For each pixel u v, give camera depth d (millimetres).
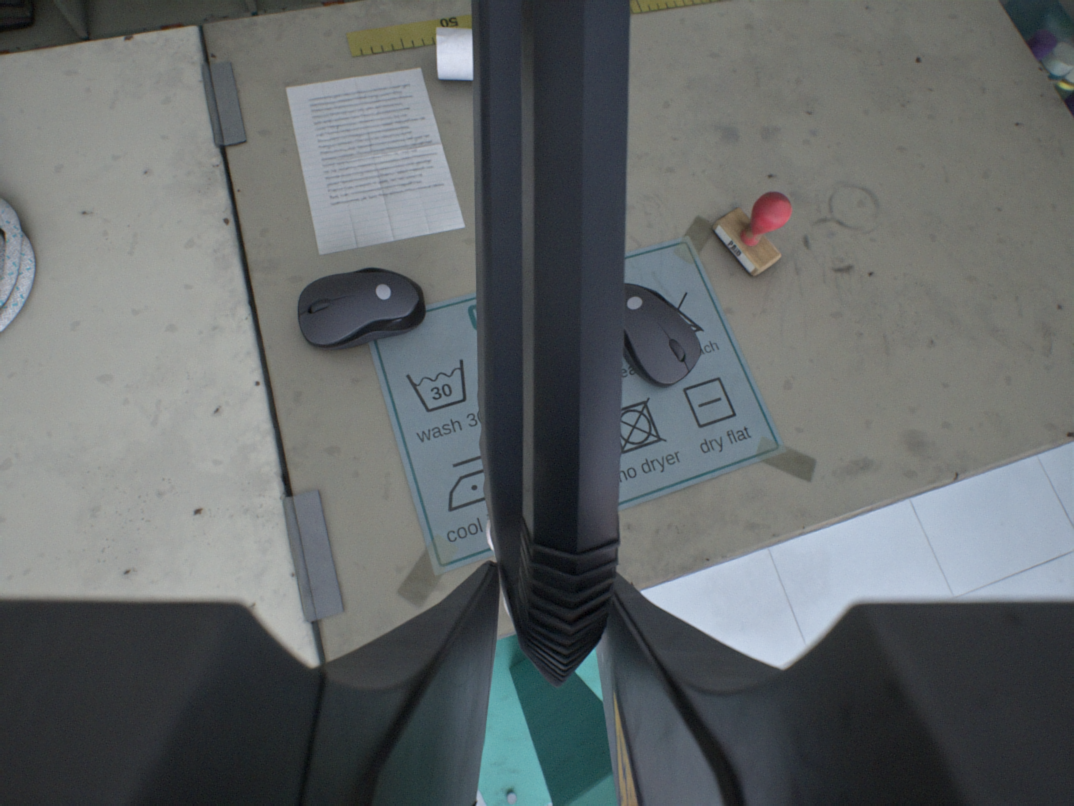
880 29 630
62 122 503
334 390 459
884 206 562
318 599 413
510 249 119
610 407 78
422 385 466
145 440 435
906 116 598
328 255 491
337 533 430
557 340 75
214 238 486
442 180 522
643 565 444
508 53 113
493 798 1154
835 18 628
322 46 552
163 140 507
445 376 470
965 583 1387
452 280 496
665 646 78
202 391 449
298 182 508
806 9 627
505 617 424
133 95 517
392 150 526
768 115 580
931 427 501
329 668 68
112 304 462
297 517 427
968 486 1458
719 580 1334
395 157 524
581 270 73
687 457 471
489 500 133
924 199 570
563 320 74
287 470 456
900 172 576
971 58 631
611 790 363
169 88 523
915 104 604
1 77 510
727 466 472
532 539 83
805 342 512
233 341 463
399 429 454
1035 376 525
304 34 554
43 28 1437
